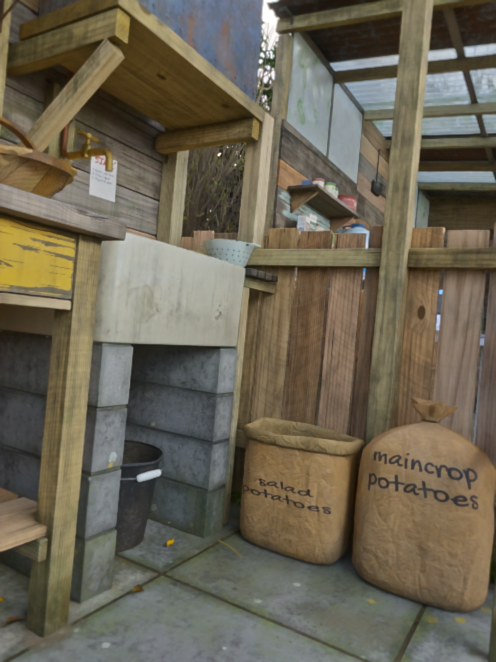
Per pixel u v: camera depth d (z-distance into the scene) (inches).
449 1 93.45
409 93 61.64
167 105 69.34
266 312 73.94
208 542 60.32
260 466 60.07
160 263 49.88
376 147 164.23
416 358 62.66
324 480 55.95
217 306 59.00
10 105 58.90
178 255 52.12
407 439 52.54
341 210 127.83
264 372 73.64
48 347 48.71
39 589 40.29
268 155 74.03
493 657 41.62
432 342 61.77
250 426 61.87
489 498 49.12
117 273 45.28
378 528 52.35
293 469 57.72
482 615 49.26
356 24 112.20
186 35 57.08
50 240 37.72
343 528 56.80
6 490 47.24
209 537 61.78
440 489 49.33
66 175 41.49
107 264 44.93
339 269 68.42
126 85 64.50
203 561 55.38
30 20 54.80
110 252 44.92
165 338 51.58
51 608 40.17
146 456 63.48
